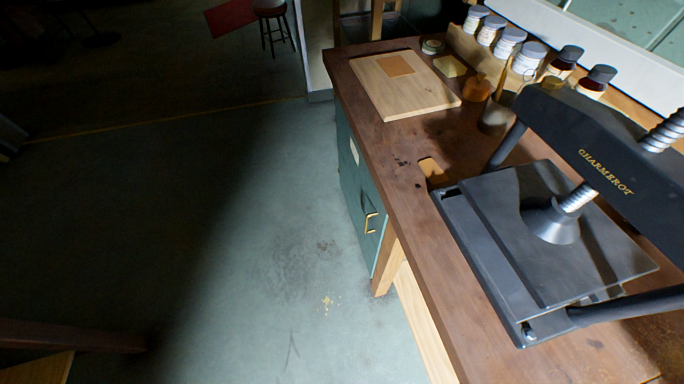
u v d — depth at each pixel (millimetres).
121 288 1233
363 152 606
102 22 3112
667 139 223
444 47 863
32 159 1749
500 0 804
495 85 713
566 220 326
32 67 2484
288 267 1289
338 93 743
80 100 2154
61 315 1164
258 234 1399
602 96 609
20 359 1064
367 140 594
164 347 1086
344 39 1788
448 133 607
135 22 3105
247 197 1547
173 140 1852
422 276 408
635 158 235
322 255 1325
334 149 1786
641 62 521
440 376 824
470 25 795
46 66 2493
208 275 1267
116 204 1523
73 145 1828
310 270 1279
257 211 1487
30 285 1244
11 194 1573
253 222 1444
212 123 1963
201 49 2680
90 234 1406
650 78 514
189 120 1986
